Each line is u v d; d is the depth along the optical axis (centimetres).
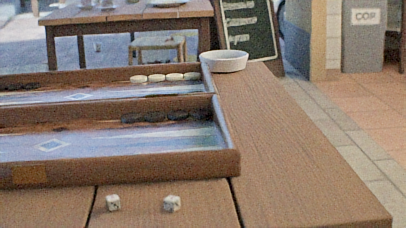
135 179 60.9
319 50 356.6
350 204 53.9
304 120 80.4
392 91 334.3
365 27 373.0
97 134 75.5
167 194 58.0
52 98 95.2
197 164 60.9
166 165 60.7
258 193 57.4
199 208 54.6
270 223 51.1
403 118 282.1
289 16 414.9
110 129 77.4
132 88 99.6
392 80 361.1
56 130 77.8
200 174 61.3
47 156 67.9
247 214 53.0
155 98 83.0
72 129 78.0
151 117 79.9
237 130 77.2
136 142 71.8
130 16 224.7
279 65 377.7
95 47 500.3
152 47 313.2
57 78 105.6
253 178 61.2
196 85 99.9
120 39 567.2
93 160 60.0
